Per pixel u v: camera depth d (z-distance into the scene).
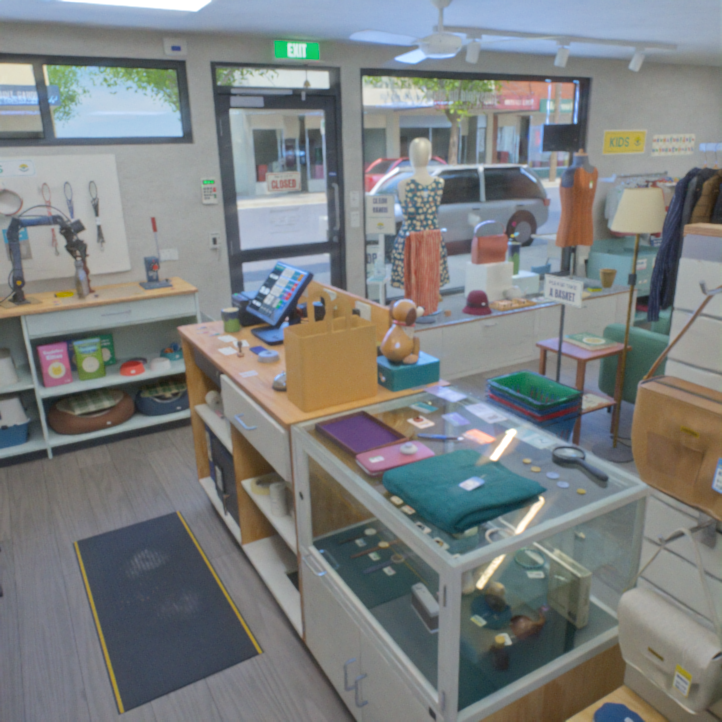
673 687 1.237
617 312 5.607
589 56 5.476
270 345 2.653
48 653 2.279
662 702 1.387
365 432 1.808
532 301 5.159
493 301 5.082
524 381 3.790
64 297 3.748
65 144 3.801
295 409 2.001
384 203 4.370
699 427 1.065
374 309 2.514
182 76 4.023
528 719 1.520
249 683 2.129
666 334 3.806
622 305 5.616
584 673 1.592
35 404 4.052
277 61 4.248
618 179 6.172
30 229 3.783
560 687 1.553
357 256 4.959
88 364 3.820
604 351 3.622
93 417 3.875
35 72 3.633
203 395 3.113
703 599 1.251
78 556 2.820
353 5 3.282
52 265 3.893
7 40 3.506
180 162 4.124
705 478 1.075
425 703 1.452
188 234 4.270
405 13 3.512
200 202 4.254
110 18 3.446
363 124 4.724
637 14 3.706
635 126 6.097
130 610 2.474
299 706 2.036
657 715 1.392
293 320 2.761
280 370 2.358
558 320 5.261
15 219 3.475
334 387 2.001
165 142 4.075
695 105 6.443
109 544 2.895
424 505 1.376
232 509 2.846
